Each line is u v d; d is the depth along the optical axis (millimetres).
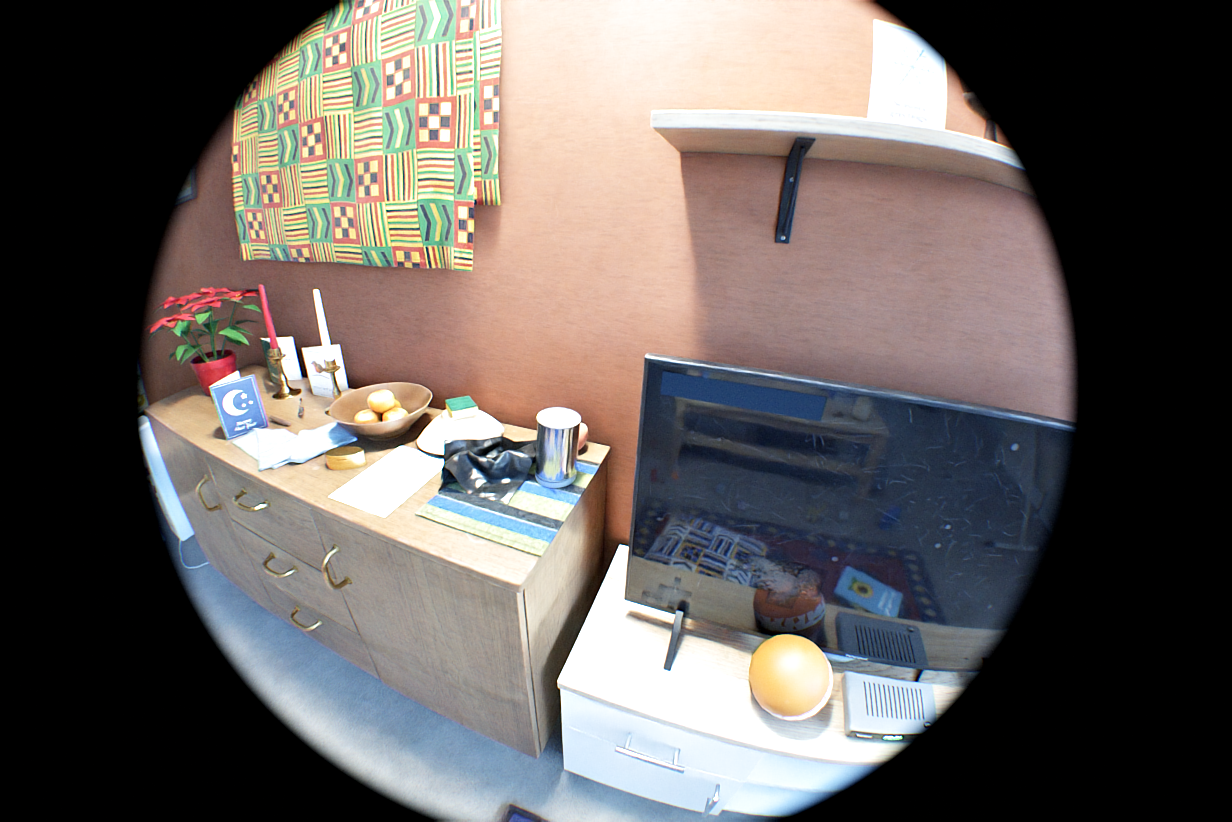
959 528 566
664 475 706
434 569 669
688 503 711
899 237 648
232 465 816
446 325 1030
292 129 867
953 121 551
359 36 730
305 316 1205
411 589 724
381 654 910
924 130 421
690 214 750
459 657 768
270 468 816
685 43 643
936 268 644
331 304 1145
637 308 850
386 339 1118
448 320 1022
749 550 705
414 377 1134
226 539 1042
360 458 844
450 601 692
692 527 727
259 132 904
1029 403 656
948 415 519
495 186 827
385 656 906
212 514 1014
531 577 637
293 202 946
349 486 782
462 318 1005
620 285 844
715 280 779
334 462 824
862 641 699
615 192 779
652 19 643
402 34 705
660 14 636
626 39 669
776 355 792
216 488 921
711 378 615
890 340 712
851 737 621
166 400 1064
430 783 871
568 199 813
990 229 590
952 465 539
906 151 487
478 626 693
